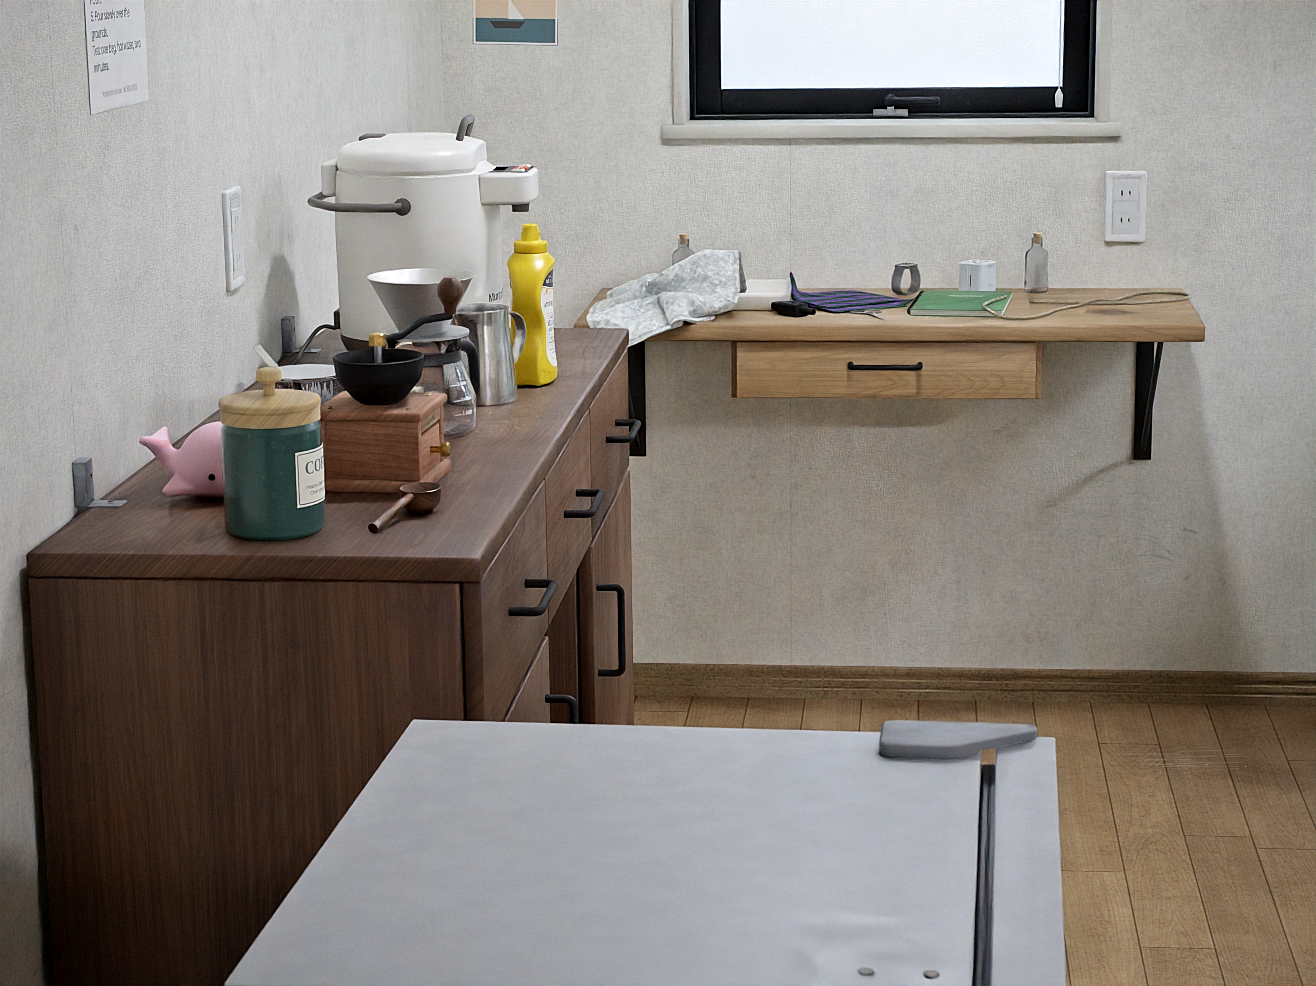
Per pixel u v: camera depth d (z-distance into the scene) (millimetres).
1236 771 4493
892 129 4683
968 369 4380
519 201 3448
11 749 2519
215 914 2578
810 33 4812
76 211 2700
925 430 4804
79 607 2524
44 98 2599
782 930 1548
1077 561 4828
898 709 4851
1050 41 4775
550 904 1592
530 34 4719
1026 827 1711
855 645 4902
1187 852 4125
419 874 1643
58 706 2548
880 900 1592
